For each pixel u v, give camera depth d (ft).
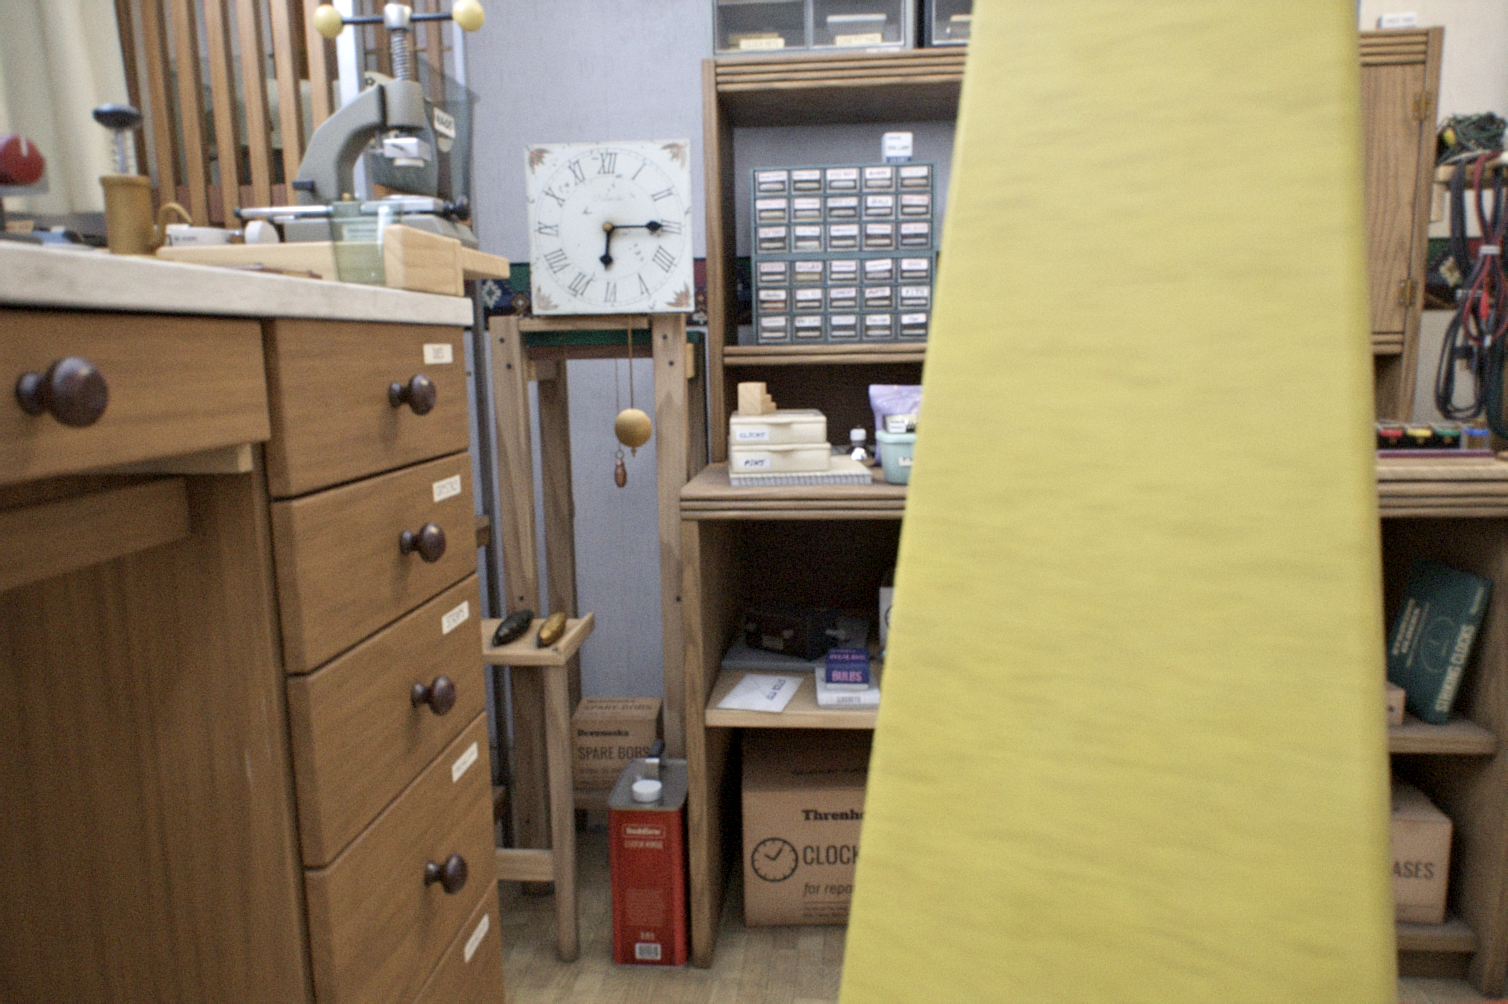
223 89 4.129
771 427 4.626
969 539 1.107
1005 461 1.083
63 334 1.583
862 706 4.625
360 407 2.536
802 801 5.035
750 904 5.117
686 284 4.781
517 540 5.182
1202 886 1.003
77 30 3.779
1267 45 0.941
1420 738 4.399
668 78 6.170
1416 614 4.745
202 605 2.247
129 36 4.158
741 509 4.435
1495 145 5.043
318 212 3.401
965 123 1.088
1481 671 4.486
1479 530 4.496
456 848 3.145
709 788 4.793
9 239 1.642
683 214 4.732
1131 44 1.000
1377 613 0.930
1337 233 0.919
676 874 4.725
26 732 2.336
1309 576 0.944
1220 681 0.986
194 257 3.177
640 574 6.673
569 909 4.838
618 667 6.787
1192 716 1.000
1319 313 0.930
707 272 5.362
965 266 1.095
